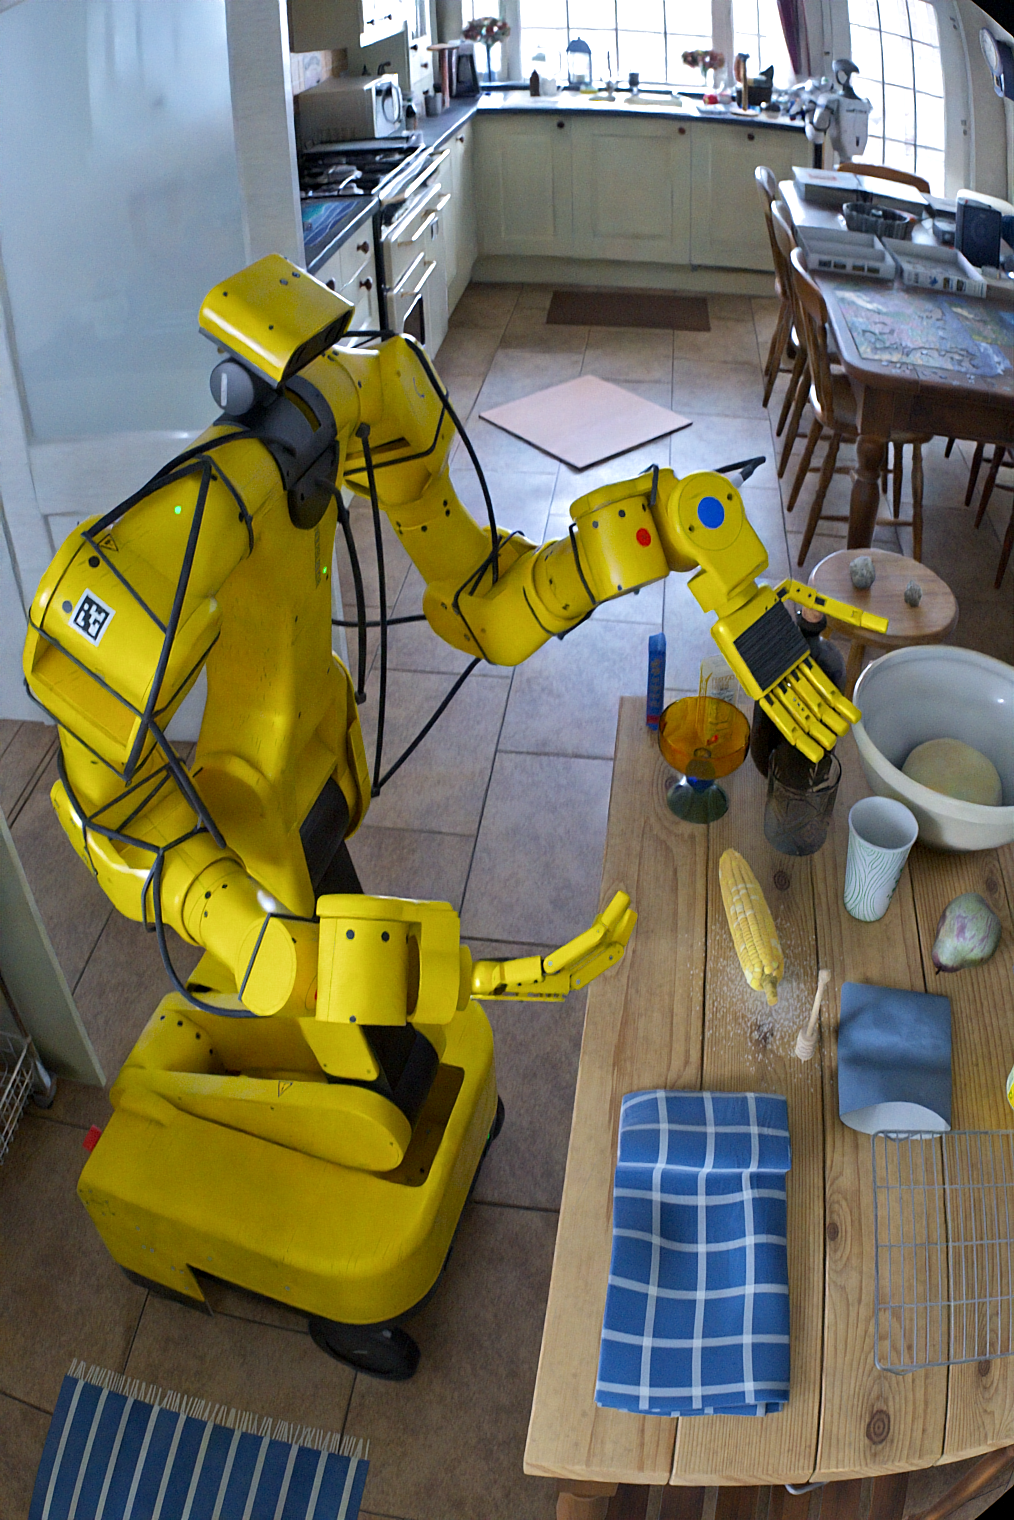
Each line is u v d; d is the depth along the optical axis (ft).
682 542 3.523
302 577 3.491
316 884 4.211
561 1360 2.794
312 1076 5.573
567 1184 3.213
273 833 3.777
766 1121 3.204
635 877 4.131
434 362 15.587
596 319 16.701
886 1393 2.592
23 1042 6.310
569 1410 2.679
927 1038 3.467
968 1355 2.624
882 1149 3.204
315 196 11.552
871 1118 3.287
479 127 16.593
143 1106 5.170
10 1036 6.344
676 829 4.307
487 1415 5.221
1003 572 10.606
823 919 3.924
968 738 4.371
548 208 17.268
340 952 2.924
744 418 13.836
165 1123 5.171
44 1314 5.596
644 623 10.438
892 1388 2.600
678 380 14.808
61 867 8.352
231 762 3.669
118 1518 4.608
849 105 14.342
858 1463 2.437
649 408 13.990
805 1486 4.062
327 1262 4.638
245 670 3.631
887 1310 2.794
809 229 11.488
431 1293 5.092
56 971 6.193
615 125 16.203
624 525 3.531
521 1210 6.148
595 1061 3.540
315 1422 5.198
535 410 14.033
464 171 16.288
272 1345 5.542
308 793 4.081
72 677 2.984
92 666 2.820
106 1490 4.744
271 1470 4.952
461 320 16.926
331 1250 4.677
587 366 15.251
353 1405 5.277
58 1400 5.164
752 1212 3.038
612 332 16.295
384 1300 4.796
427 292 13.695
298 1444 5.089
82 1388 5.239
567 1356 2.802
